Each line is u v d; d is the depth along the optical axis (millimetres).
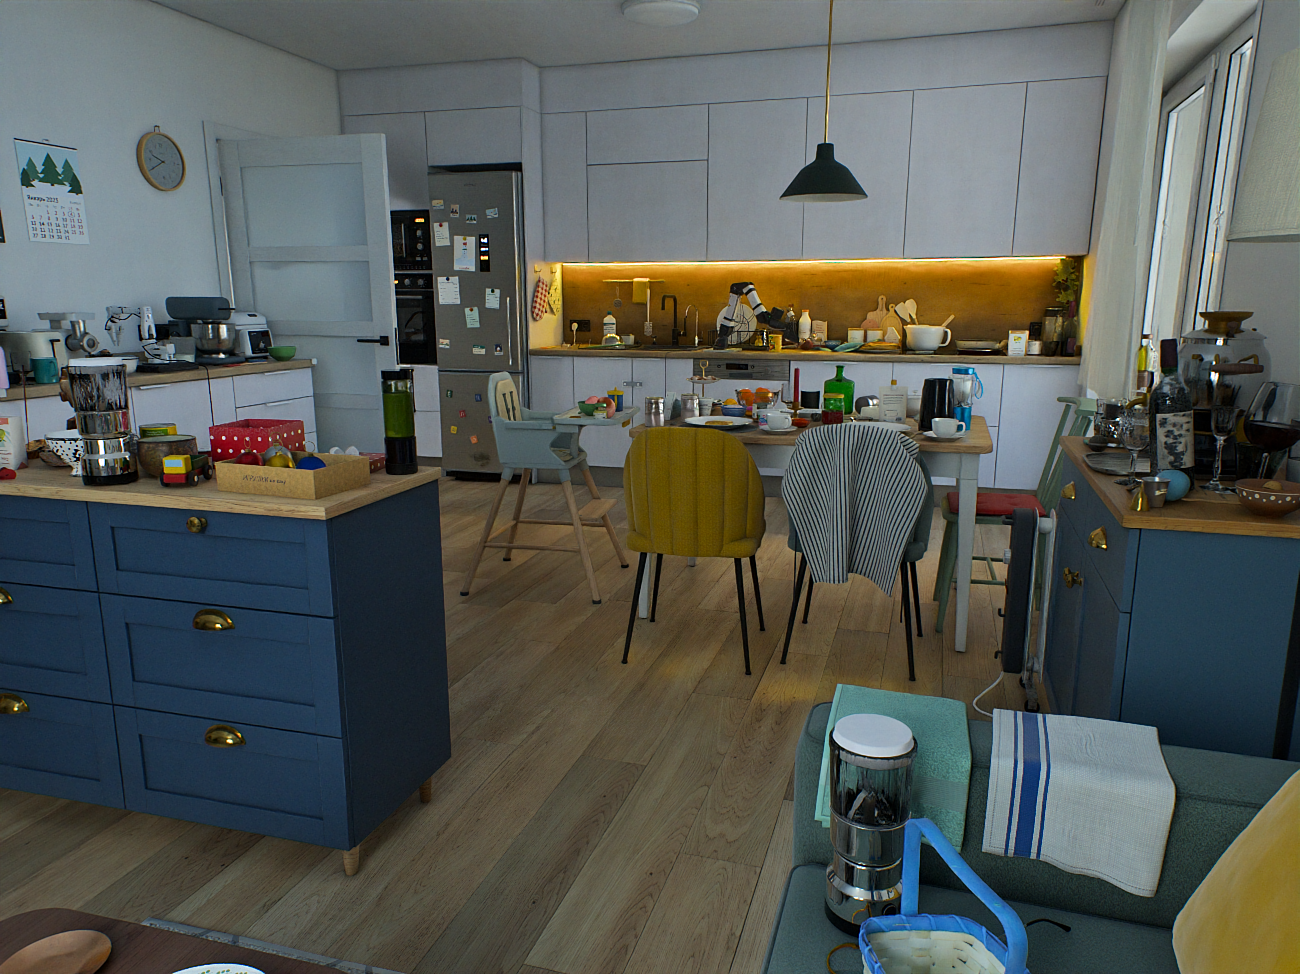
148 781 2125
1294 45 2292
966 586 3283
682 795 2392
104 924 1237
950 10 4836
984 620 3667
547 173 6118
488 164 5979
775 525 5161
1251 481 1734
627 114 5888
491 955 1823
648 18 4736
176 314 4673
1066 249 5319
